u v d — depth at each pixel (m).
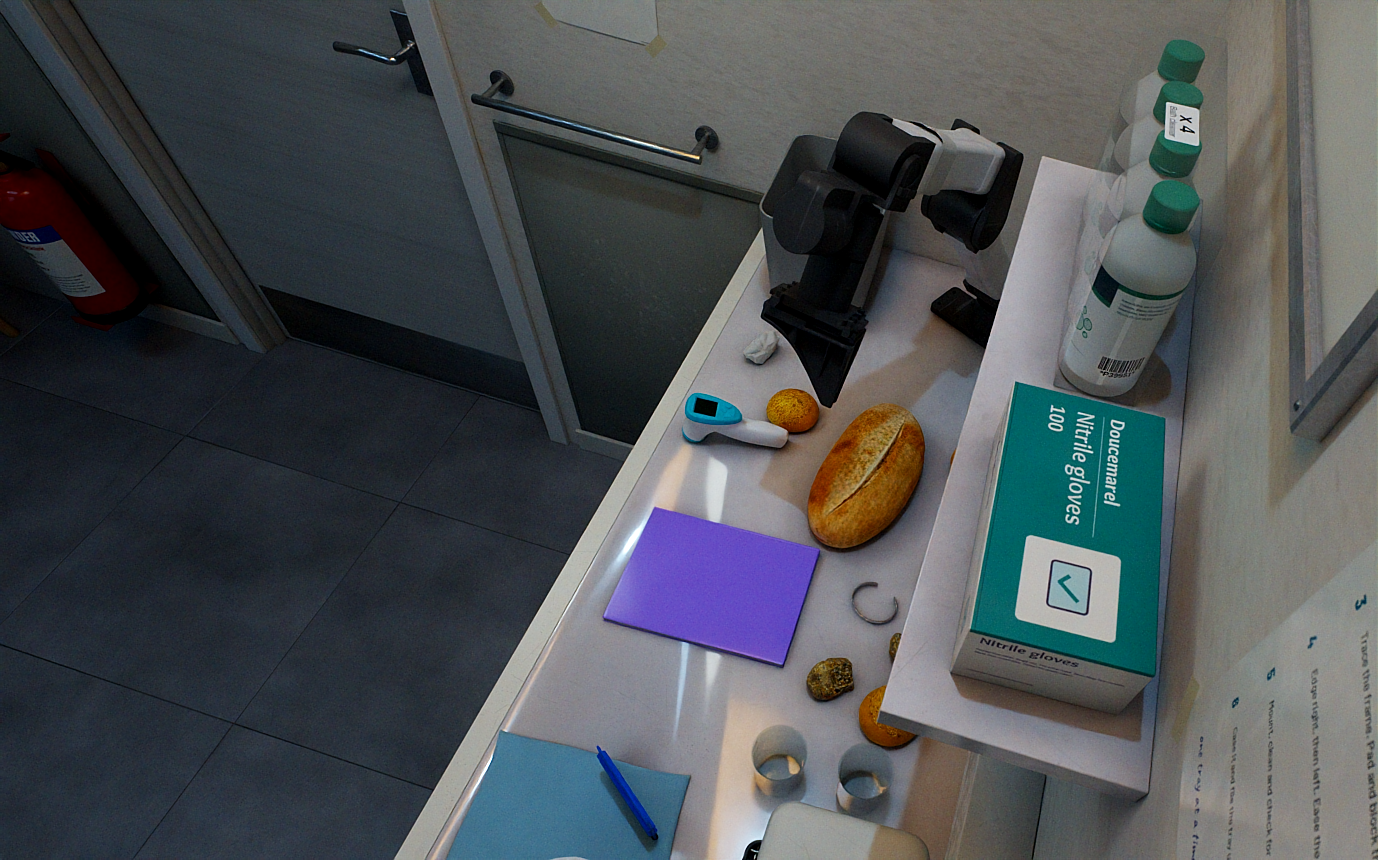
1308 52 0.602
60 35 1.649
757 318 1.366
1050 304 0.749
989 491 0.578
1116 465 0.569
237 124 1.781
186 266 2.142
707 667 1.028
